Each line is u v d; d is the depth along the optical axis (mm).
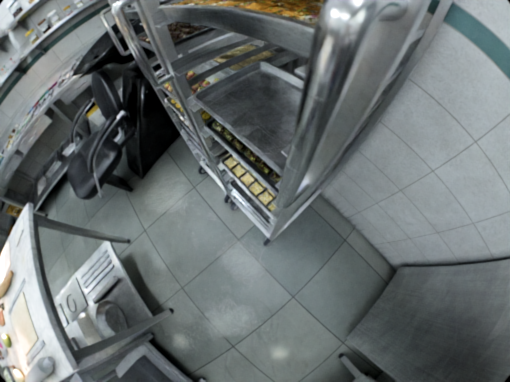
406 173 547
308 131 67
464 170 319
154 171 1397
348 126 99
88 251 1129
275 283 1041
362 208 941
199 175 1358
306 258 1093
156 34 205
